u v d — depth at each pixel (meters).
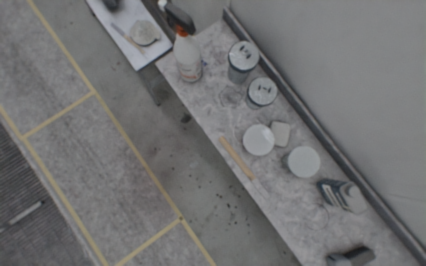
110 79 1.676
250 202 1.577
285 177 0.690
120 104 1.654
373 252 0.635
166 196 1.576
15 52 1.692
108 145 1.616
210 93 0.720
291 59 0.601
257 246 1.542
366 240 0.670
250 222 1.561
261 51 0.711
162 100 1.660
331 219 0.676
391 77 0.393
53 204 1.632
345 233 0.672
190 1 0.971
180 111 1.651
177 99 1.662
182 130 1.634
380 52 0.382
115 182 1.585
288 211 0.678
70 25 1.723
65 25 1.722
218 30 0.746
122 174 1.592
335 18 0.414
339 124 0.597
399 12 0.325
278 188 0.686
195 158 1.611
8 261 1.521
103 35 1.716
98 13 1.200
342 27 0.413
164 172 1.597
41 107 1.645
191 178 1.594
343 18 0.401
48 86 1.664
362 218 0.677
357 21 0.383
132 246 1.534
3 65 1.679
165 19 1.578
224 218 1.563
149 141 1.623
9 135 1.642
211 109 0.714
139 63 1.172
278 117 0.712
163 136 1.628
